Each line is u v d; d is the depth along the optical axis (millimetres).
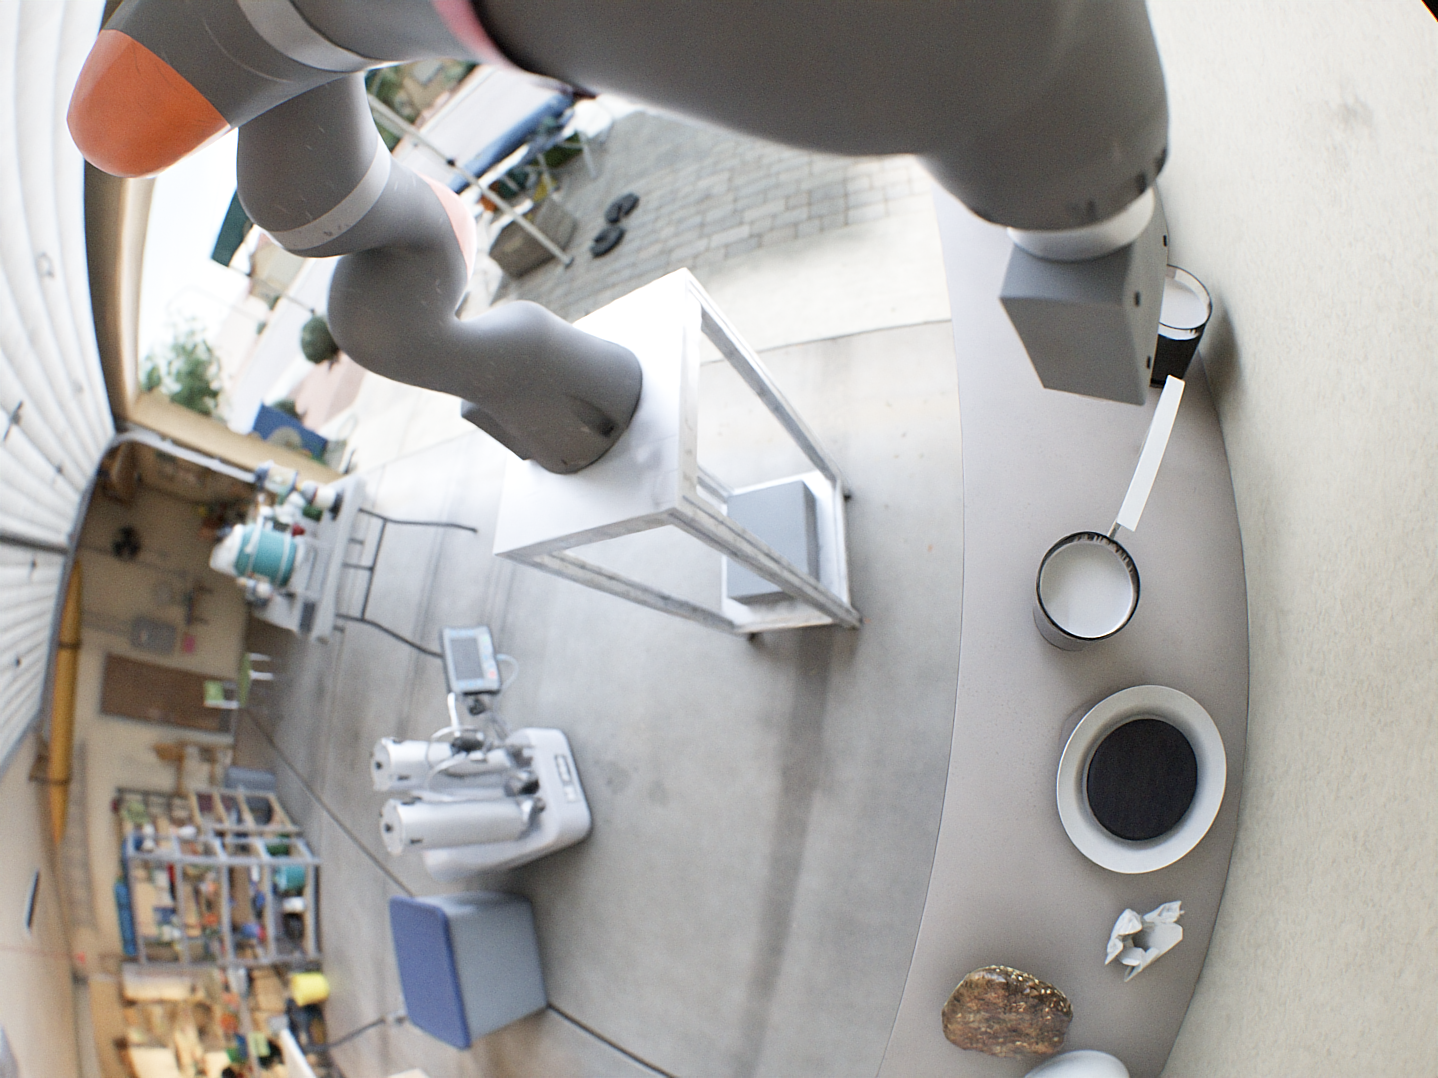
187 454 2825
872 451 1537
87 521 3584
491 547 2488
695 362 765
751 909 1369
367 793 2708
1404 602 97
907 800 1235
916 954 375
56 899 2358
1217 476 324
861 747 1341
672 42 69
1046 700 381
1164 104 71
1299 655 204
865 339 1642
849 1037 1095
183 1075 2803
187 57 77
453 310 551
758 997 1268
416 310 492
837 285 1760
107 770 3627
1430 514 75
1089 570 319
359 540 3475
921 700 1287
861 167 1848
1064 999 260
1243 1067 111
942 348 1479
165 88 84
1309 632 193
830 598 1195
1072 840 324
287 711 3906
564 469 778
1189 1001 221
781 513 1372
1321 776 155
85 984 2257
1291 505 216
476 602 2447
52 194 372
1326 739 158
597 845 1716
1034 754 375
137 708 4189
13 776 1647
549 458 763
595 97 111
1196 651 313
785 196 2045
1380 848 83
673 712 1690
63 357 932
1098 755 331
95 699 3611
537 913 1784
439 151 1996
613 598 1956
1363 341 106
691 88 84
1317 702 174
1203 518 328
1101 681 358
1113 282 132
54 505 1482
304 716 3594
